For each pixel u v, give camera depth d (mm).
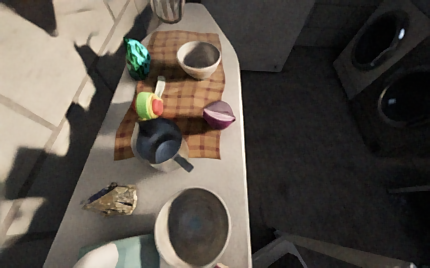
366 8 1664
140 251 230
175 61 508
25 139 297
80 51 409
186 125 401
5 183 270
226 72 498
